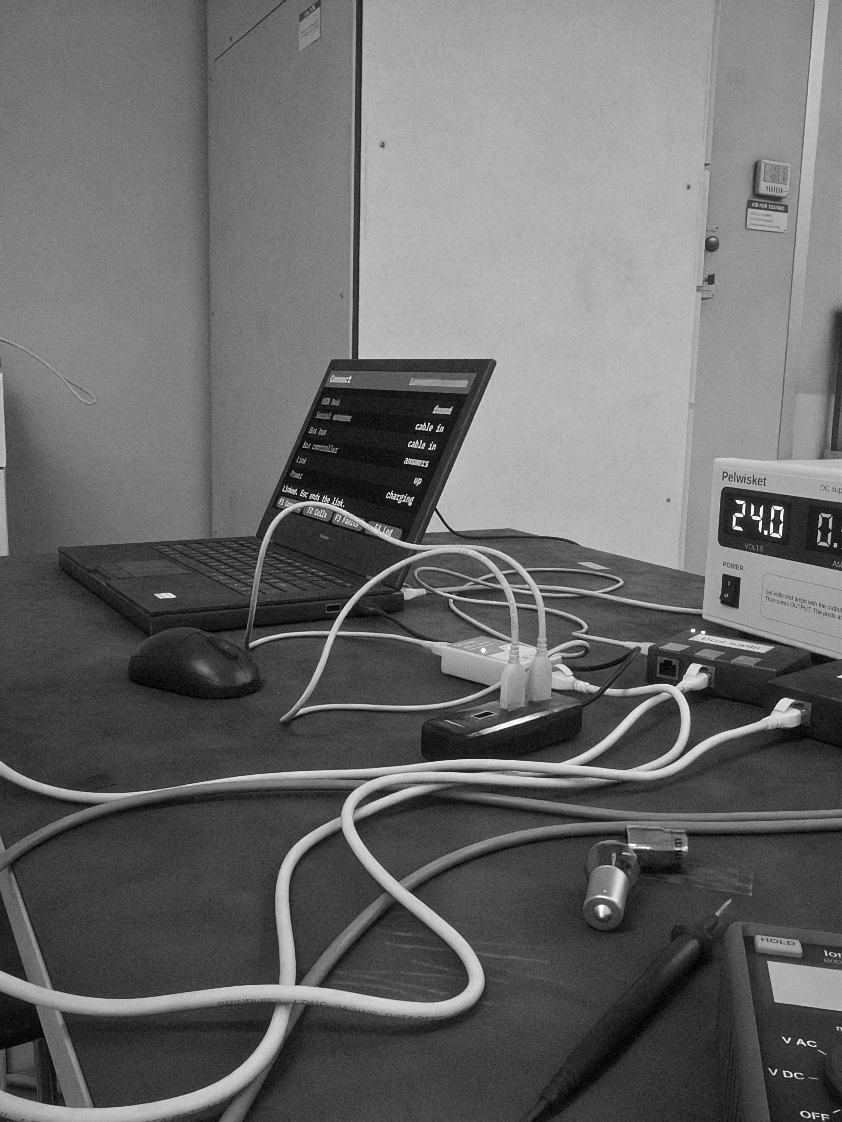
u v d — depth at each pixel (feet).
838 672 2.231
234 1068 1.063
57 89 6.694
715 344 9.552
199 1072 1.056
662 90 5.867
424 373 3.444
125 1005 1.107
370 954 1.279
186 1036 1.112
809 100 9.594
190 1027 1.128
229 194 6.769
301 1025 1.136
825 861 1.562
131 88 6.898
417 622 3.017
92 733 2.029
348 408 3.796
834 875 1.518
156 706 2.202
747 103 9.280
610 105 5.725
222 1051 1.089
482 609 3.209
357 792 1.644
